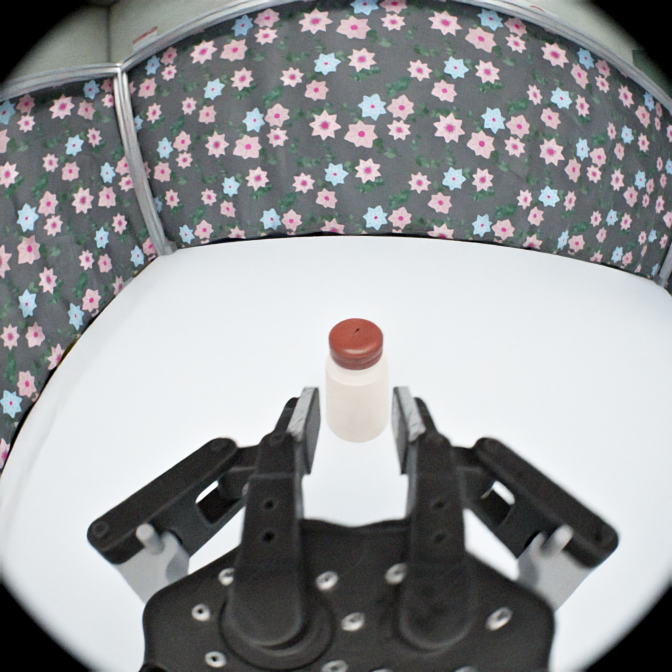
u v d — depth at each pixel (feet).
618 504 0.403
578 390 0.775
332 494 0.652
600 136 0.889
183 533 0.172
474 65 0.915
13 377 0.704
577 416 0.698
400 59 0.986
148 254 1.977
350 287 1.366
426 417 0.323
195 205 1.843
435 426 0.302
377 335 0.584
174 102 1.223
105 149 1.183
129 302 1.496
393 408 0.378
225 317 1.261
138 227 1.784
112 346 1.168
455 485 0.173
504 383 0.862
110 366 1.053
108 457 0.696
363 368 0.583
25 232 0.726
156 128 1.348
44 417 0.784
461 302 1.224
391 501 0.623
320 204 1.816
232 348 1.098
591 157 1.053
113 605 0.285
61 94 0.526
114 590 0.330
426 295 1.279
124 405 0.880
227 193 1.767
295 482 0.189
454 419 0.788
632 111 0.575
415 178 1.554
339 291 1.346
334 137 1.417
